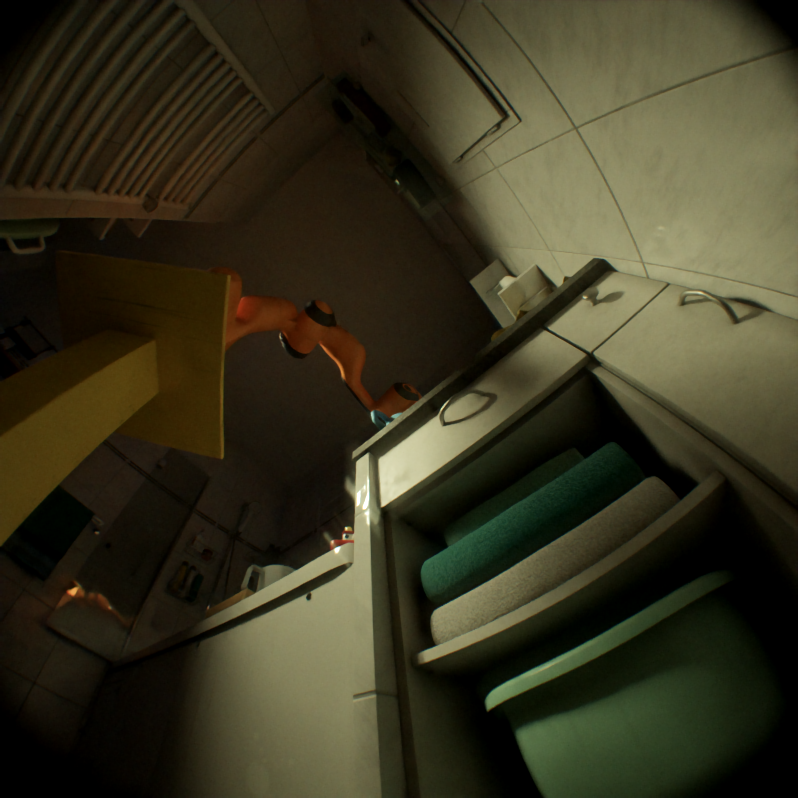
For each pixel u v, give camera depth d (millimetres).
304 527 2176
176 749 342
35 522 901
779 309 237
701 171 231
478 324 2378
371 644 326
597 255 565
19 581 776
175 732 381
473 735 283
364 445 707
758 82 114
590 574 269
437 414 641
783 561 170
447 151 750
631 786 123
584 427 513
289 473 2830
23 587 776
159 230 1830
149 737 403
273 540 2291
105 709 616
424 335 2379
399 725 252
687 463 302
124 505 1486
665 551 265
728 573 206
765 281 237
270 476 2776
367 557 450
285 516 2521
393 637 356
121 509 1455
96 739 501
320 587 481
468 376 636
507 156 568
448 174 924
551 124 386
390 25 423
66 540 986
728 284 298
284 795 211
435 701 294
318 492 2424
